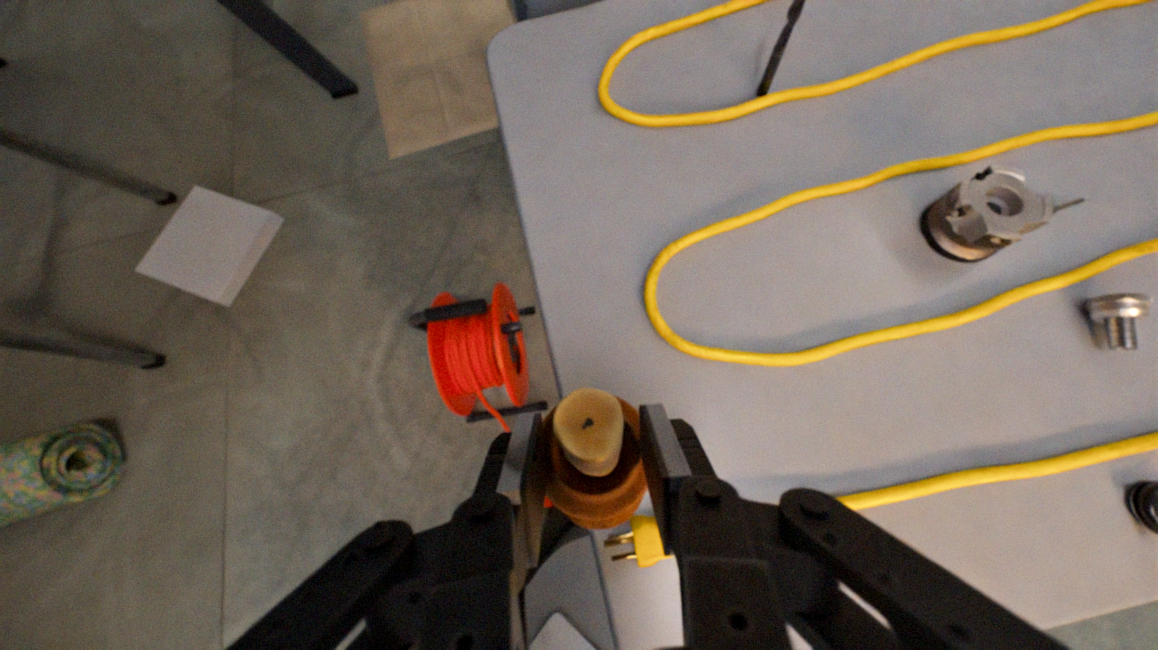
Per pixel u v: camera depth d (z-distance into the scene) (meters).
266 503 1.035
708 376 0.318
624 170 0.377
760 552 0.077
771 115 0.383
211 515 1.036
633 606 0.277
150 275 1.203
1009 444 0.290
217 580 0.991
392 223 1.247
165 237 1.238
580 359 0.329
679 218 0.359
